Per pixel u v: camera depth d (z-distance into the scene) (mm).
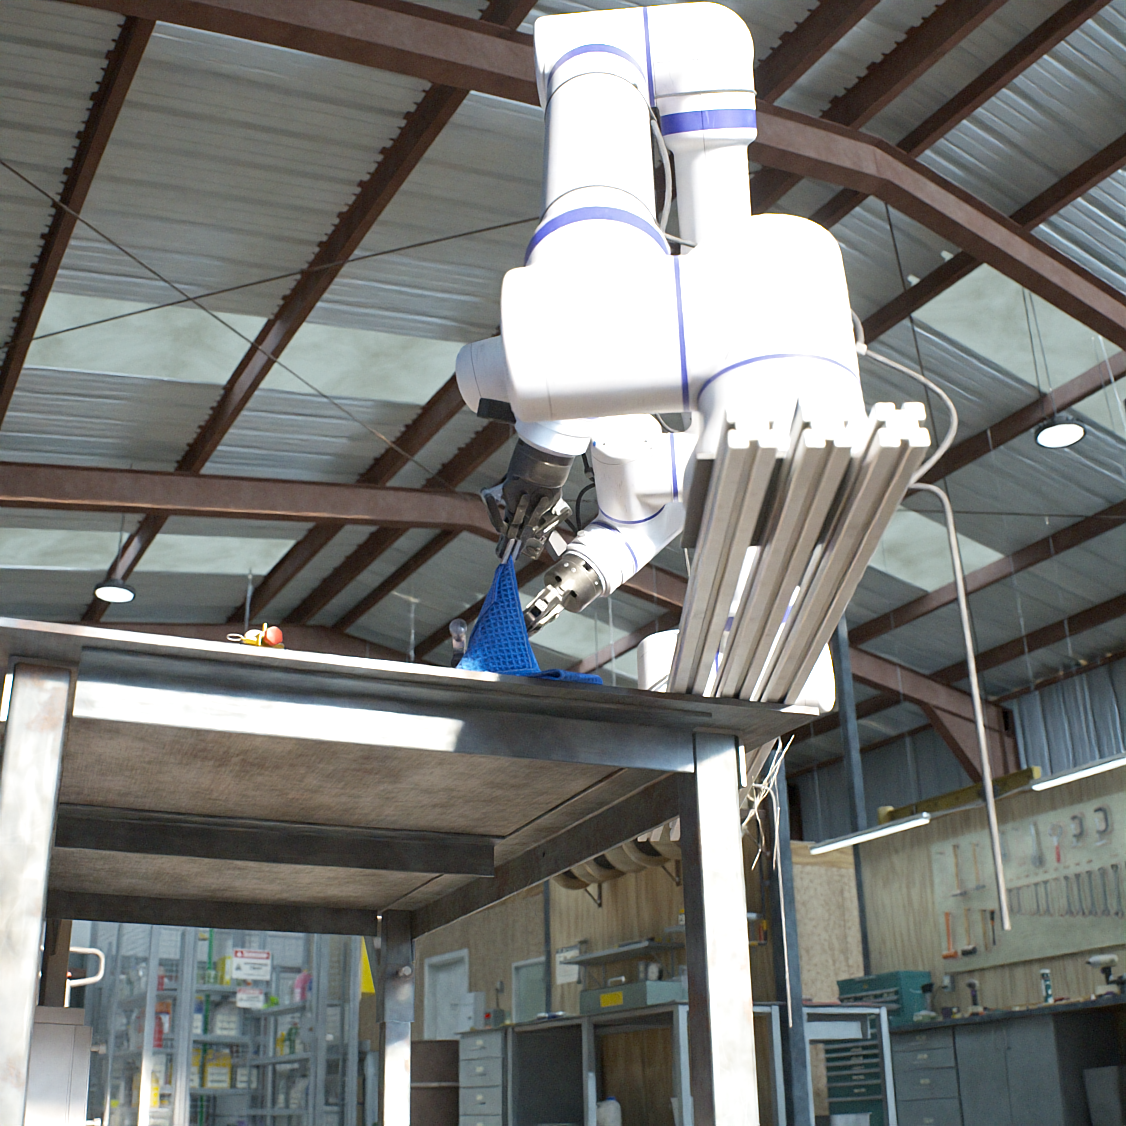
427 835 2274
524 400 1273
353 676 1491
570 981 8035
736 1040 1563
